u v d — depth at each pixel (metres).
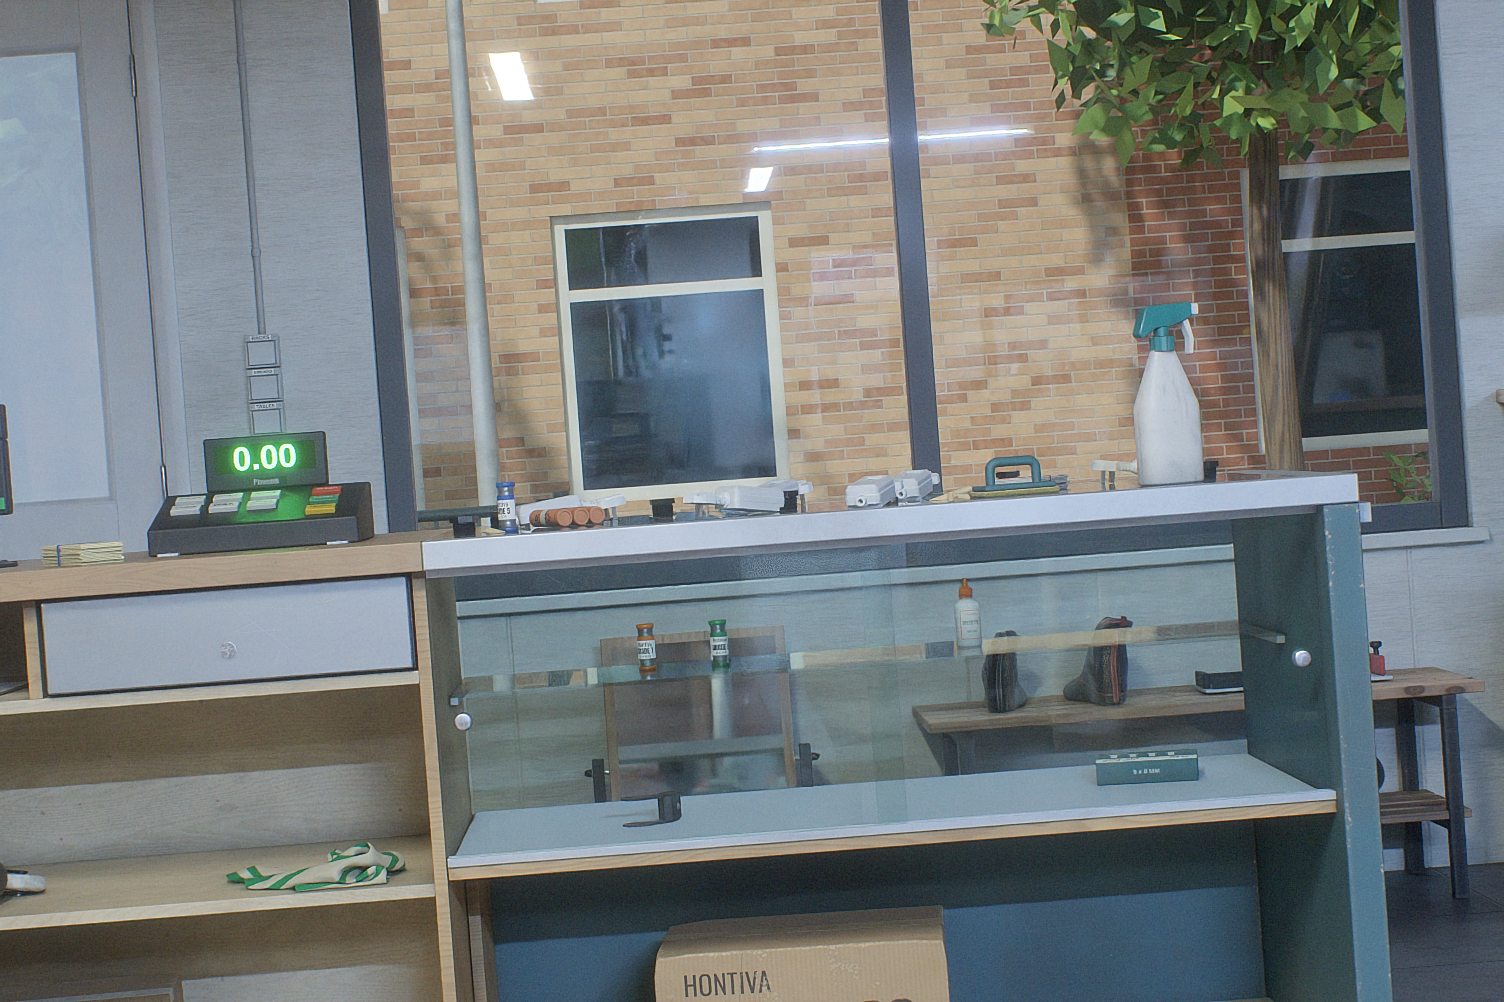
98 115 6.321
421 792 4.530
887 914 4.363
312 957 4.529
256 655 3.946
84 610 3.938
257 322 6.338
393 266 6.386
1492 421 6.434
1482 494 6.436
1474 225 6.425
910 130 6.421
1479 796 6.447
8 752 4.508
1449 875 6.325
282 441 4.313
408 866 4.175
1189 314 4.100
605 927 4.562
